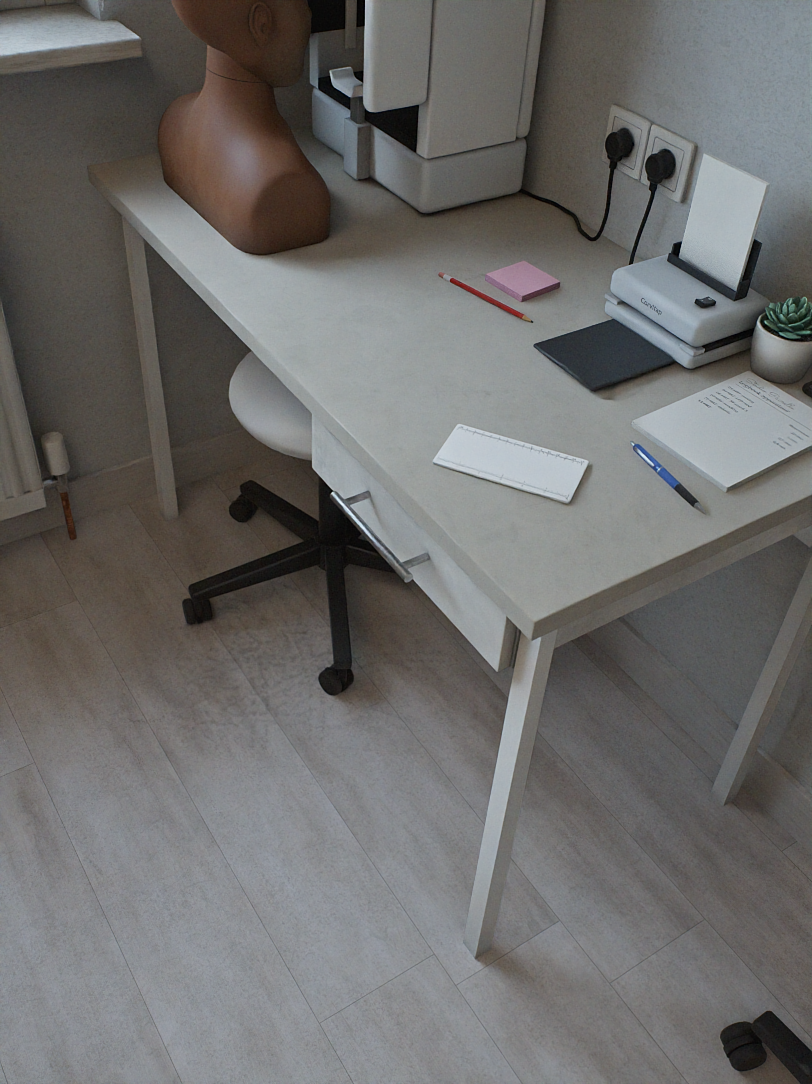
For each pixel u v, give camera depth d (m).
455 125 1.562
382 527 1.275
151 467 2.229
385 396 1.276
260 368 1.766
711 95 1.379
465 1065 1.422
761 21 1.280
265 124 1.508
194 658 1.937
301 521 2.046
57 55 1.564
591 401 1.290
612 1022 1.475
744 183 1.280
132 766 1.754
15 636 1.955
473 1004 1.484
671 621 1.815
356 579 2.114
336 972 1.509
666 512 1.137
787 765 1.686
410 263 1.535
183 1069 1.400
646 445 1.227
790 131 1.296
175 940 1.532
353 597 2.075
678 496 1.159
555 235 1.628
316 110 1.798
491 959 1.535
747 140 1.354
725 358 1.381
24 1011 1.446
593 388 1.292
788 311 1.299
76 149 1.761
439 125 1.547
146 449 2.209
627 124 1.508
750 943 1.574
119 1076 1.390
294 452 1.666
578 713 1.885
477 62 1.519
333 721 1.844
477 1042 1.445
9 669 1.896
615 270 1.399
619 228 1.604
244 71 1.478
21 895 1.573
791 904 1.625
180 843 1.651
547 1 1.575
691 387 1.325
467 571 1.084
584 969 1.530
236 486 2.314
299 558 1.980
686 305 1.328
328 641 1.985
